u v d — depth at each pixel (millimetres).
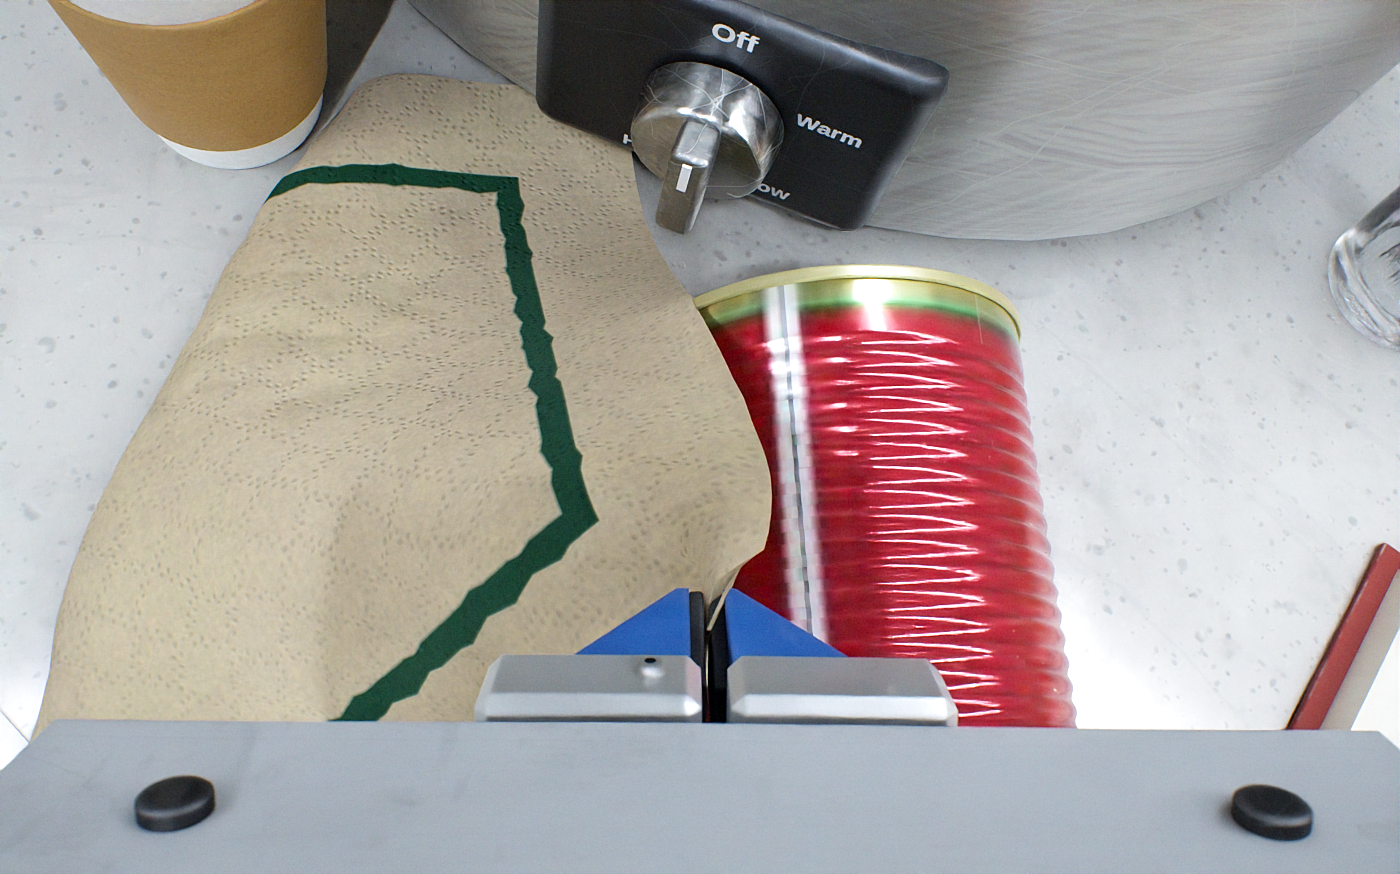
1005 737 111
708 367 213
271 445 247
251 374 263
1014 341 247
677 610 157
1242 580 312
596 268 286
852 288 228
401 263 288
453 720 220
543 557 198
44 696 250
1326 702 301
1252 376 333
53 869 89
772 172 286
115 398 285
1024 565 222
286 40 262
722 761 105
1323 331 341
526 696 120
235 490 245
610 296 266
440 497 217
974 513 218
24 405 281
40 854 91
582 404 219
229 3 238
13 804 97
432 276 286
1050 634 222
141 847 92
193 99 265
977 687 206
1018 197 290
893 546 211
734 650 141
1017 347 249
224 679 241
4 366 284
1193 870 91
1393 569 316
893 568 209
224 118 276
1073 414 321
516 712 119
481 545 207
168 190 304
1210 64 241
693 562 178
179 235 301
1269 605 311
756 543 169
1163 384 328
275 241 288
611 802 99
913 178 284
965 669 205
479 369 250
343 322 273
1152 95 250
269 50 259
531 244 298
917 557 211
